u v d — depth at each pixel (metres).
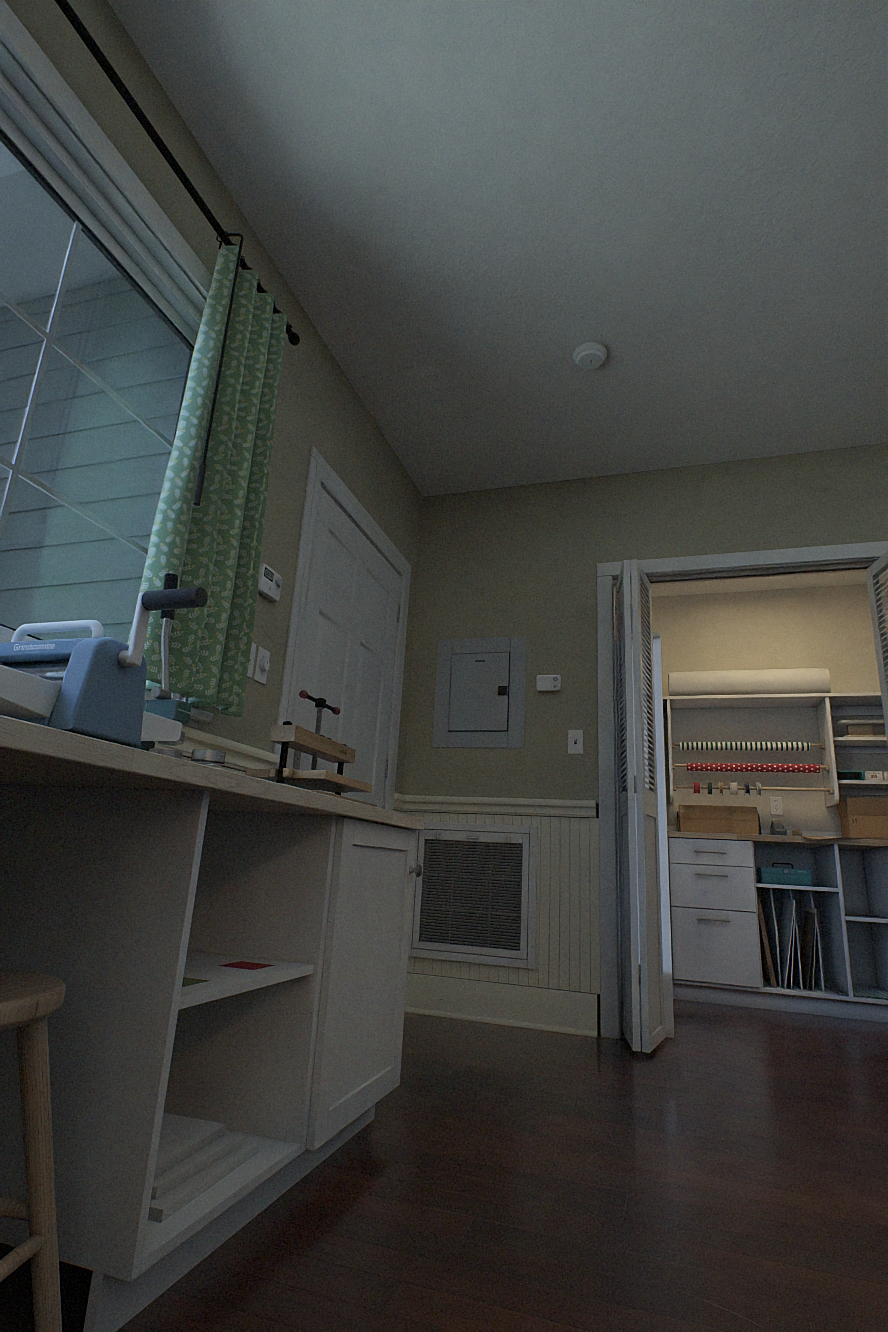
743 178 1.989
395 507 3.404
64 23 1.533
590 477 3.533
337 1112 1.435
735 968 3.679
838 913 3.668
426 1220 1.276
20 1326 0.934
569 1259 1.176
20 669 0.916
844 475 3.140
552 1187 1.440
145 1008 1.007
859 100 1.775
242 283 1.987
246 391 1.977
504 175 2.022
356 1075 1.544
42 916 1.107
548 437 3.230
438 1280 1.094
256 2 1.646
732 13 1.613
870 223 2.100
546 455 3.371
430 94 1.821
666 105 1.813
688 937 3.788
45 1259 0.850
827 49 1.671
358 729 2.918
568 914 2.977
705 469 3.354
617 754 3.249
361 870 1.605
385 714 3.200
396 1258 1.148
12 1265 0.798
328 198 2.124
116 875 1.086
